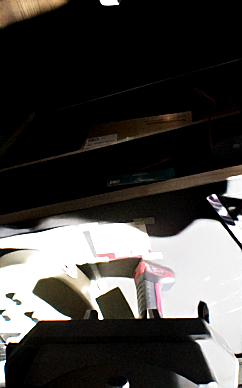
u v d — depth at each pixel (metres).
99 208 0.578
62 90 1.324
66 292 0.615
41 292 0.622
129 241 0.604
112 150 0.930
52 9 1.188
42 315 0.646
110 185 0.867
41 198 1.034
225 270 0.610
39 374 0.157
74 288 0.609
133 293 0.664
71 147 1.335
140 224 0.583
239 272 0.608
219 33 1.162
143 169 0.889
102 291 0.666
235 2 1.108
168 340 0.186
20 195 1.038
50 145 1.342
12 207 1.037
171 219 0.571
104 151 0.934
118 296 0.259
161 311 0.546
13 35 1.246
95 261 0.636
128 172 0.906
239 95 1.164
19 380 0.188
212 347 0.186
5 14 1.213
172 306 0.668
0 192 0.996
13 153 1.098
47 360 0.169
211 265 0.608
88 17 1.188
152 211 0.568
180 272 0.624
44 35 1.234
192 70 1.232
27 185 1.018
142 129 1.147
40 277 0.604
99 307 0.255
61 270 0.609
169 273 0.608
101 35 1.212
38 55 1.271
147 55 1.226
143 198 0.558
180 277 0.630
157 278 0.591
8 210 1.015
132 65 1.248
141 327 0.197
